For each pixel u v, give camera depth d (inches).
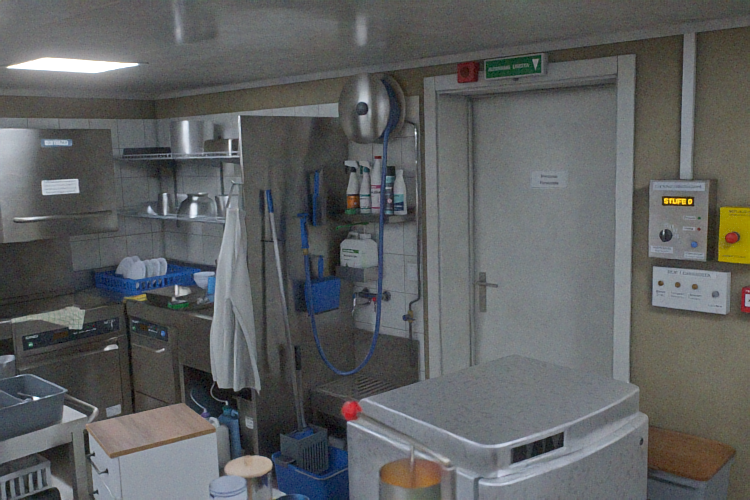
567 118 132.84
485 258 148.70
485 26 106.73
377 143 147.99
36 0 80.38
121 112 198.45
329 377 157.36
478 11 94.69
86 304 184.85
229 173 185.74
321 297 150.22
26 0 80.23
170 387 163.55
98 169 165.16
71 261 188.08
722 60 104.65
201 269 198.09
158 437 89.93
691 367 113.02
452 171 143.72
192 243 200.89
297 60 140.11
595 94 128.70
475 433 78.63
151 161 196.63
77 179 161.77
